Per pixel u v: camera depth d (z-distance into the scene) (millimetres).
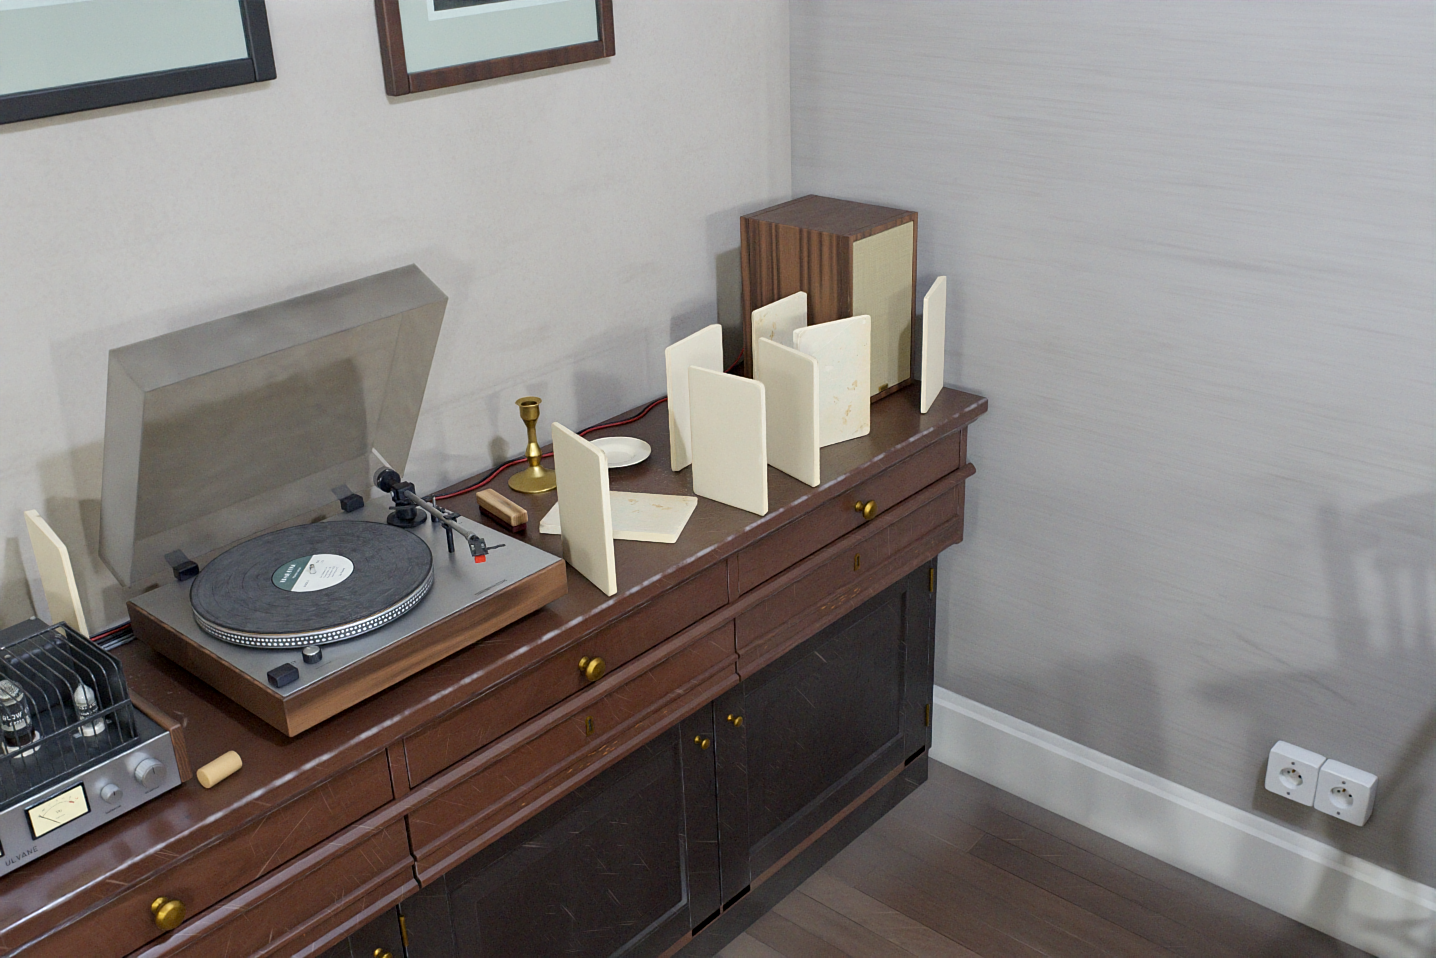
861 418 2400
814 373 2155
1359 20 1995
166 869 1537
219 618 1727
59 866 1467
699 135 2551
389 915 1888
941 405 2530
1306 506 2289
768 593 2230
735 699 2356
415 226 2142
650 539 2085
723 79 2560
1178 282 2308
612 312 2501
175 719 1706
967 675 2900
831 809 2684
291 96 1936
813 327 2287
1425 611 2216
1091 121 2315
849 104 2624
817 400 2179
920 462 2498
